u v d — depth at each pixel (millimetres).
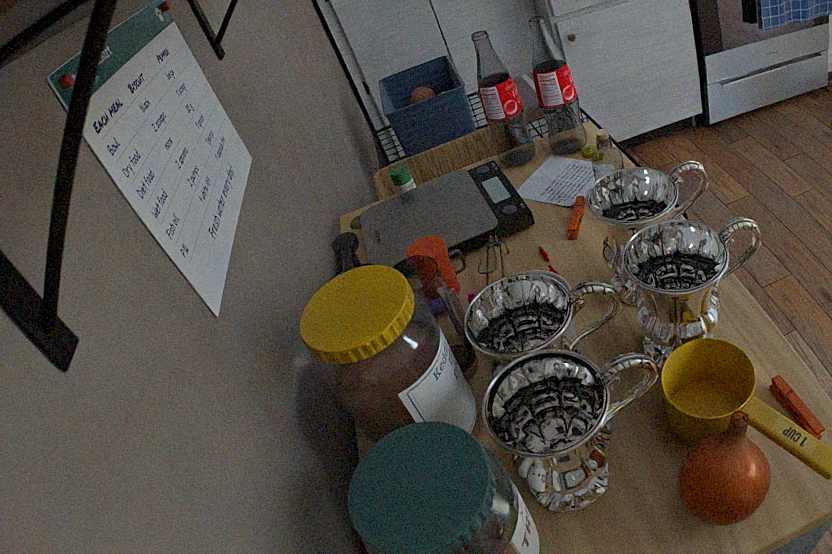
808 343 1381
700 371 470
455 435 355
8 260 207
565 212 721
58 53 292
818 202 1730
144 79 407
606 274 618
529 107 1447
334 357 397
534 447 458
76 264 267
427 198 800
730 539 368
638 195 551
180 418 316
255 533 343
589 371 398
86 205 291
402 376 444
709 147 2167
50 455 201
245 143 627
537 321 504
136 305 313
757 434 420
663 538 392
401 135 1455
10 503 168
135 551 228
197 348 369
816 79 2092
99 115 325
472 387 570
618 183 551
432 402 439
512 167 841
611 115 2125
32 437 195
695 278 483
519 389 423
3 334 198
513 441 388
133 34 405
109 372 266
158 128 410
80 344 250
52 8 129
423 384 424
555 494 448
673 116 2165
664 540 390
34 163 250
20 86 248
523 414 434
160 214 374
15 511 169
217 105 565
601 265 630
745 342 489
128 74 381
